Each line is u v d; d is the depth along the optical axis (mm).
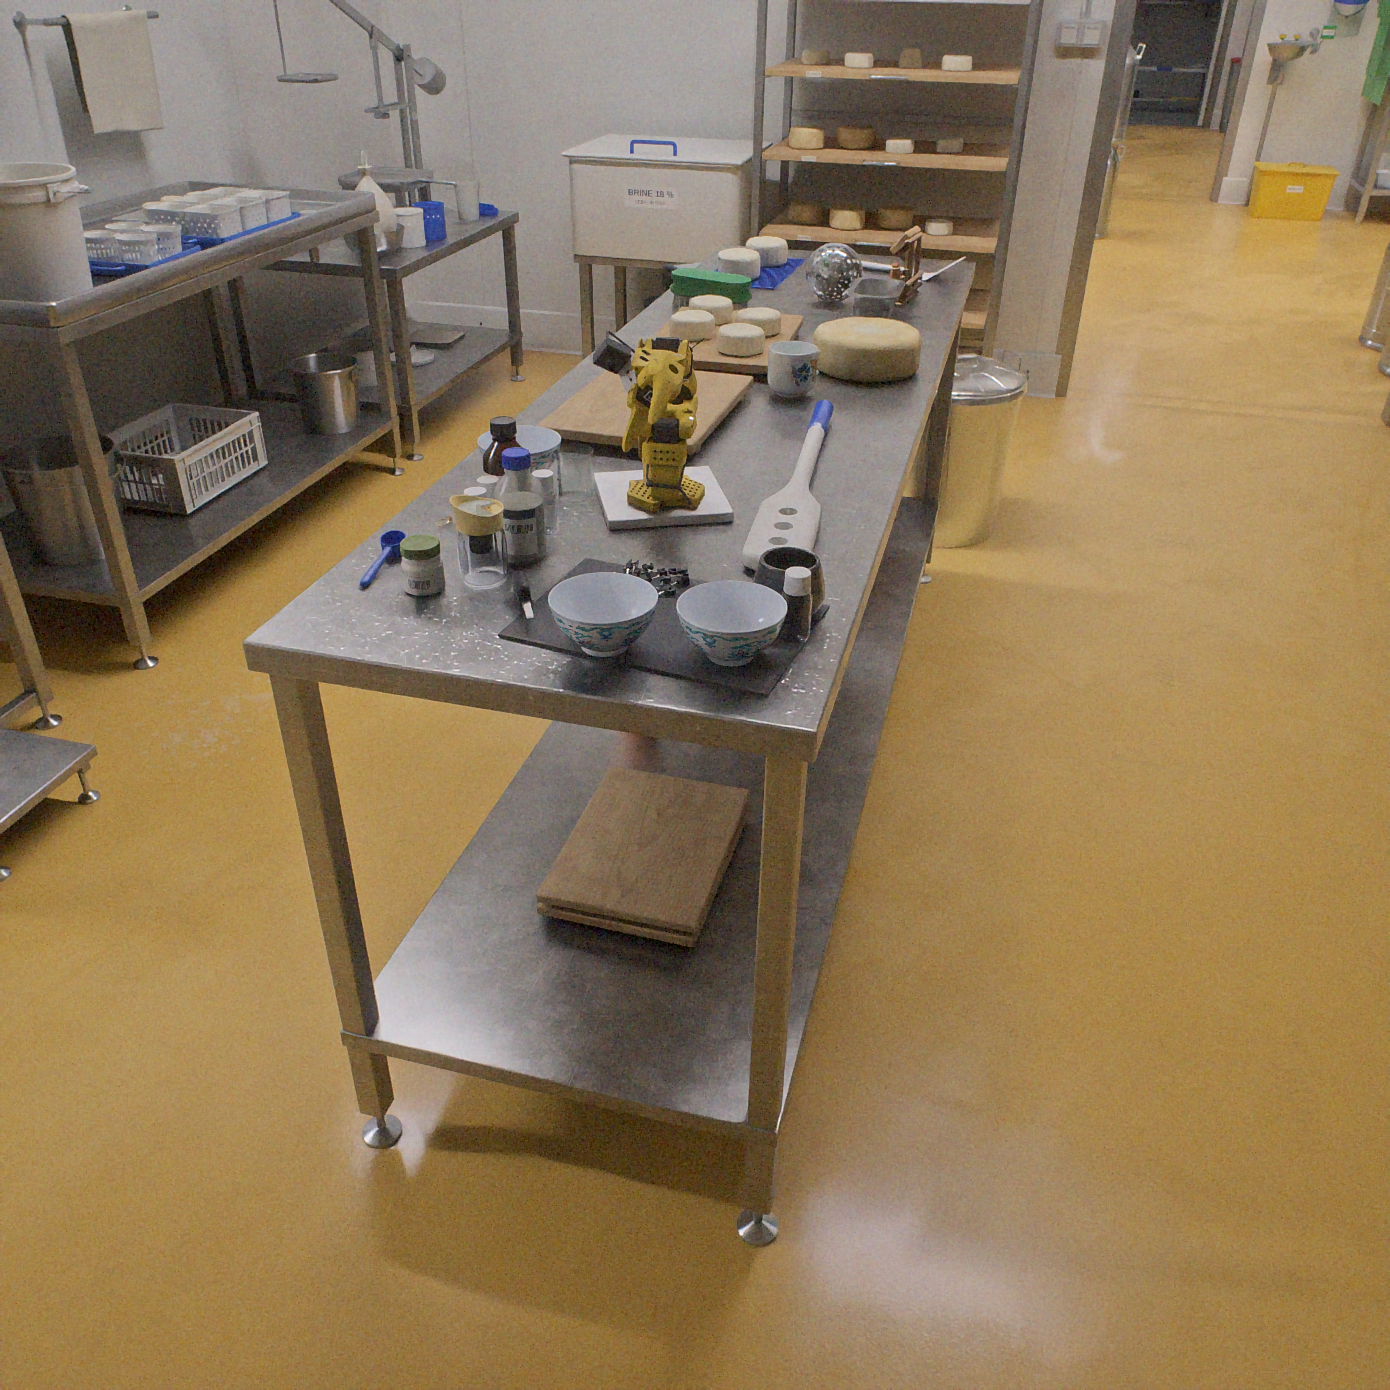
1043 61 4312
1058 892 2324
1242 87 8316
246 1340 1565
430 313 5430
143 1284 1629
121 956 2153
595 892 1863
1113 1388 1524
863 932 2224
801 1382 1526
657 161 4229
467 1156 1805
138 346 3789
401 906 2271
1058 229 4580
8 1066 1941
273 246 3209
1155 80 14433
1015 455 4323
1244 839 2468
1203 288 6487
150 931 2208
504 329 4933
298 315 4599
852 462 1838
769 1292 1628
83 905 2265
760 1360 1549
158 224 2999
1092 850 2433
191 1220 1711
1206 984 2121
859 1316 1601
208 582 3407
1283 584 3464
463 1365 1540
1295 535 3755
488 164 5033
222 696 2895
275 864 2371
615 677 1292
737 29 4522
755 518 1604
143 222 3300
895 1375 1535
